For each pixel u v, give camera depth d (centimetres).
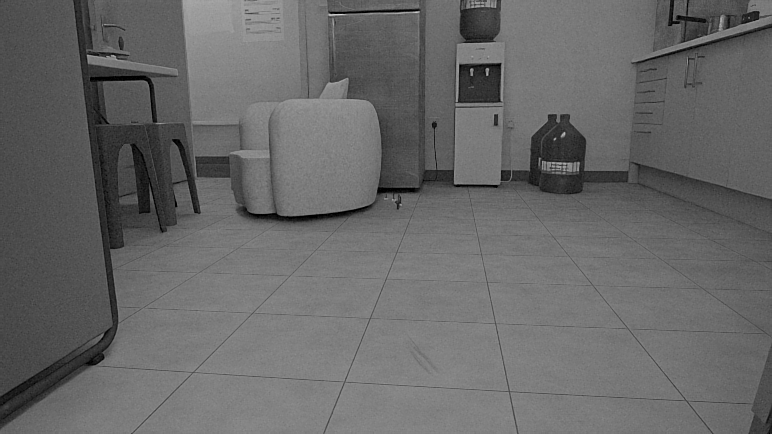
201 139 516.6
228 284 147.7
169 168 227.5
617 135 351.1
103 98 295.4
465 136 329.5
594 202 277.2
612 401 85.7
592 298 133.8
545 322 118.8
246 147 275.5
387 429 78.9
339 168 230.6
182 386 91.9
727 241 191.0
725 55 227.9
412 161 307.3
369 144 242.9
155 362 101.0
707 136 243.7
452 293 138.7
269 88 496.9
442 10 349.5
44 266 87.4
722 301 130.3
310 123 221.7
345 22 295.9
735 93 219.5
